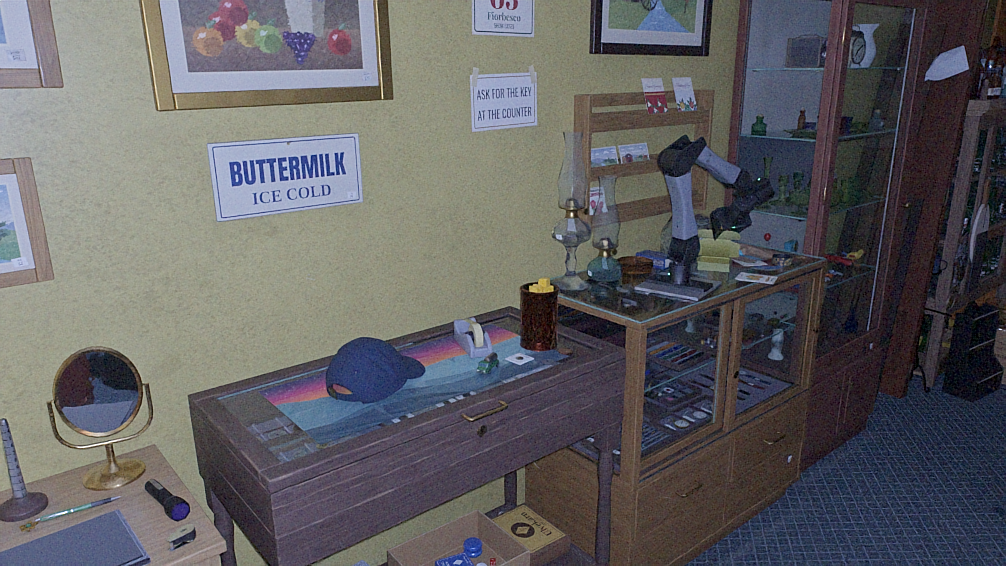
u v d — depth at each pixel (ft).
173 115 4.848
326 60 5.422
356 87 5.581
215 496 5.346
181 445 5.378
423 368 5.621
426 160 6.221
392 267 6.236
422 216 6.321
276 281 5.579
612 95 7.463
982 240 11.760
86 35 4.432
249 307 5.484
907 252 11.228
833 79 7.857
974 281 11.931
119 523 4.207
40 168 4.428
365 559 6.750
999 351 12.108
